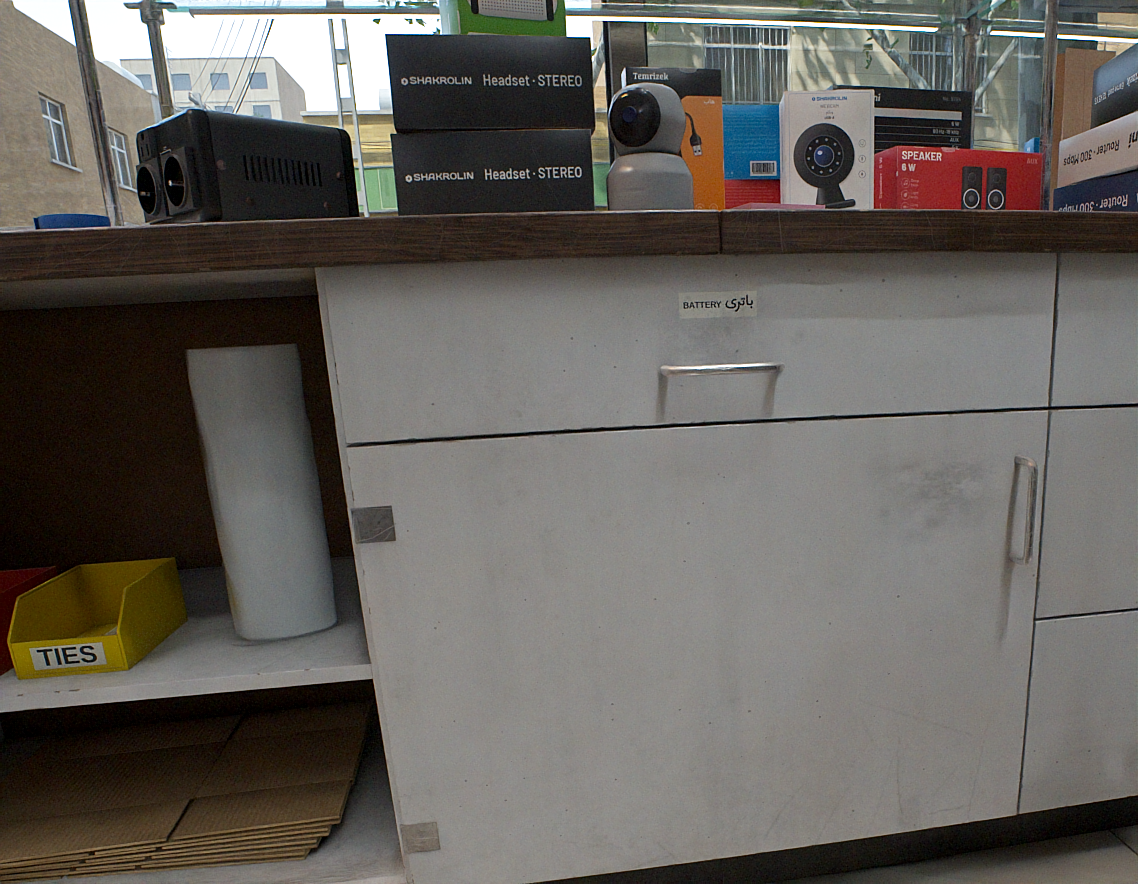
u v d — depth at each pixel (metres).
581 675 0.855
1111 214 0.804
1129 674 0.978
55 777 1.063
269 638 0.920
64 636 0.918
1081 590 0.935
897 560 0.884
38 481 1.172
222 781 1.044
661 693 0.876
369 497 0.772
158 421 1.181
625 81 0.837
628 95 0.733
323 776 1.051
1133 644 0.968
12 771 1.081
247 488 0.873
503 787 0.873
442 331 0.746
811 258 0.786
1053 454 0.885
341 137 0.824
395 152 0.738
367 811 1.043
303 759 1.096
